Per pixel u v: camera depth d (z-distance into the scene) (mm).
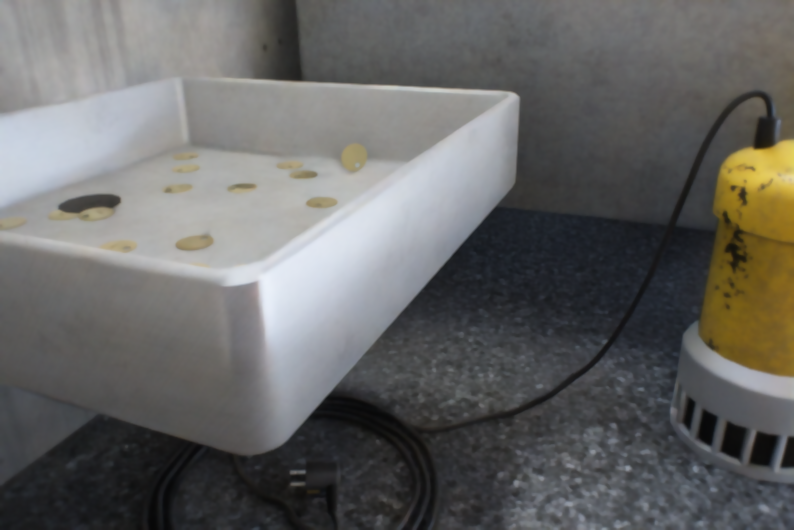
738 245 682
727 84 791
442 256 526
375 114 766
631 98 839
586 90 857
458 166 531
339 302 369
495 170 639
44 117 687
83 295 328
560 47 850
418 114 745
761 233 648
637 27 806
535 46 861
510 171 697
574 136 885
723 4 762
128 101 786
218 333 301
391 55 944
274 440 329
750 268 674
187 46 902
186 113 873
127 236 582
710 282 738
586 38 834
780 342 678
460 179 541
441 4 889
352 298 384
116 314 324
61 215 633
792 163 640
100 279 318
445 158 499
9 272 345
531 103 891
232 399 314
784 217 628
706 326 749
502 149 653
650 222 889
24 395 744
